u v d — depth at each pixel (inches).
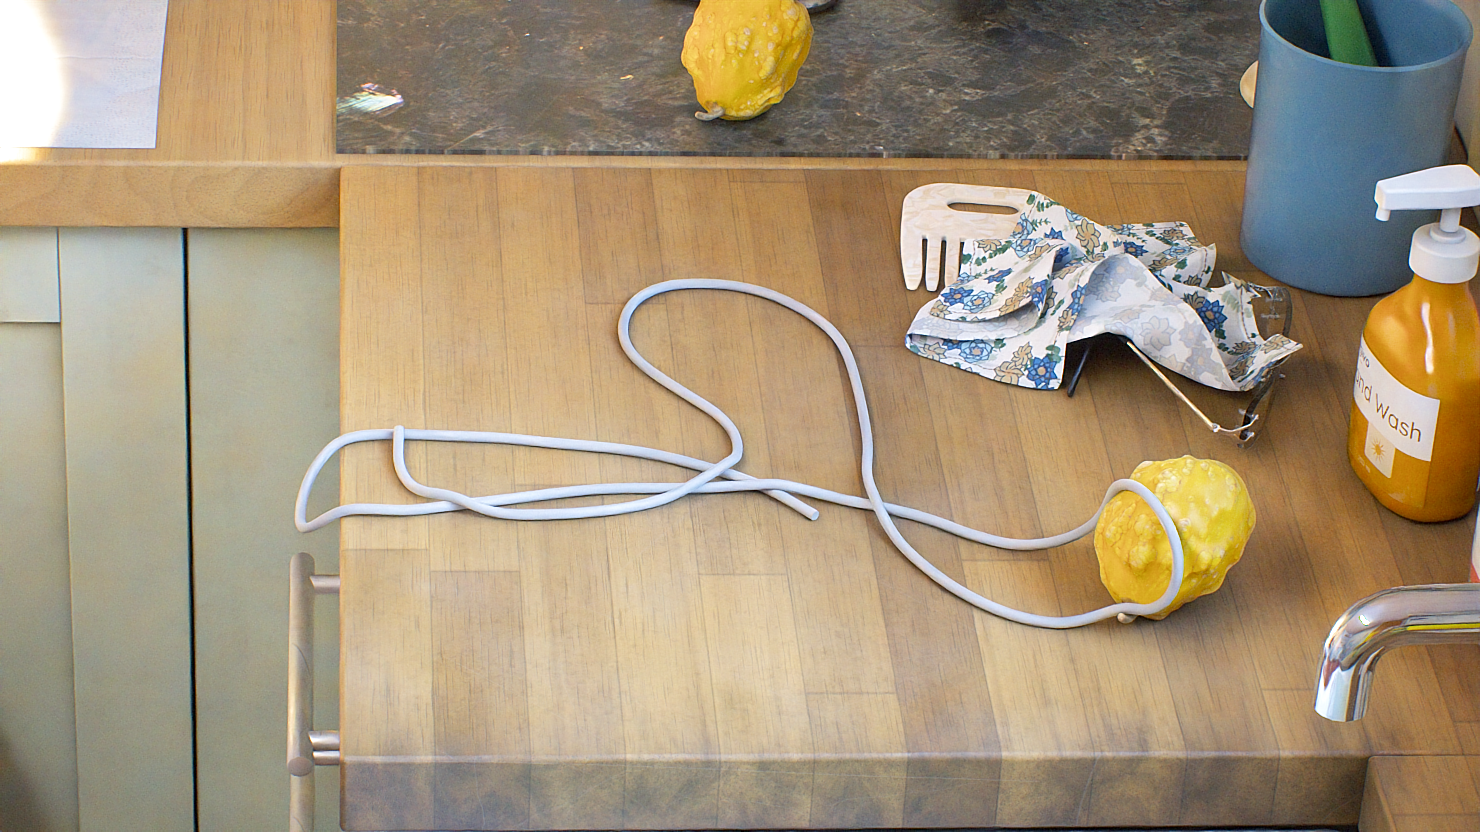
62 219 90.31
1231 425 83.46
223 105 91.94
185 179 90.04
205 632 96.99
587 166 90.67
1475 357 79.43
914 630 77.20
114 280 91.98
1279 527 80.59
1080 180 91.20
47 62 92.98
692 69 91.50
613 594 77.63
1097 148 92.16
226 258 92.01
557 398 82.99
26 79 92.37
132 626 96.65
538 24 95.53
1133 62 95.52
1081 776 74.62
